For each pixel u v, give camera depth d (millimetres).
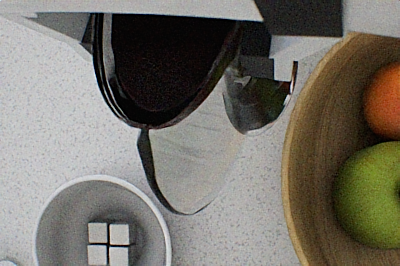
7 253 315
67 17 104
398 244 207
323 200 263
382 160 212
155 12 67
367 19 53
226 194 294
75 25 106
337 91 263
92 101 317
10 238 316
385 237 206
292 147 227
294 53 87
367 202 209
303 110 230
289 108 294
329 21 54
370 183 209
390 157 211
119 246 276
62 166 315
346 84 264
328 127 267
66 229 289
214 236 292
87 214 295
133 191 253
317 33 60
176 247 295
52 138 319
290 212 217
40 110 323
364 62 258
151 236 286
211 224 293
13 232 316
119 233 273
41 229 264
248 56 96
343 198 230
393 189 207
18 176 320
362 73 263
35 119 323
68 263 284
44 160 318
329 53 223
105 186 280
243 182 293
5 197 320
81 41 108
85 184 267
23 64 331
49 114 322
